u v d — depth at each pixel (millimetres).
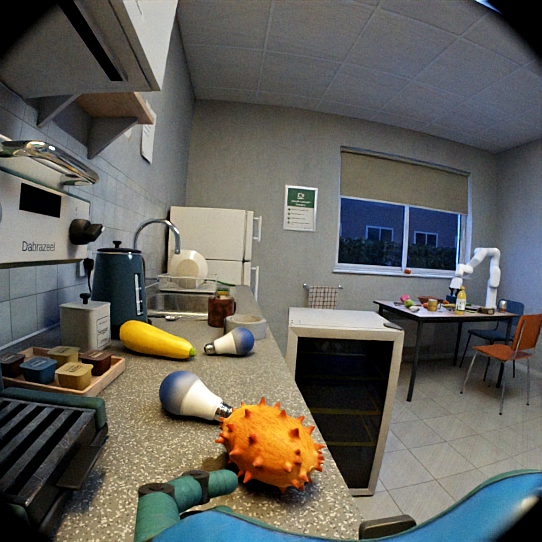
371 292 3084
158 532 72
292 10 1477
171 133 1941
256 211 2864
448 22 1352
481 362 3096
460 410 2008
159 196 1811
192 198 2775
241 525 60
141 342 566
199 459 285
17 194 159
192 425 351
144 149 1375
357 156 3005
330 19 1528
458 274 2472
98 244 976
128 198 1242
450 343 3282
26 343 550
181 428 341
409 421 1902
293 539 54
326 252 2986
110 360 471
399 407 2118
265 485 254
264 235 2892
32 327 607
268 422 253
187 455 290
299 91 2492
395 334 1143
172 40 1572
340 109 2771
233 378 511
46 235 200
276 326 2975
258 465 224
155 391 432
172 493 108
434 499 1138
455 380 2607
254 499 234
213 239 2079
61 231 223
